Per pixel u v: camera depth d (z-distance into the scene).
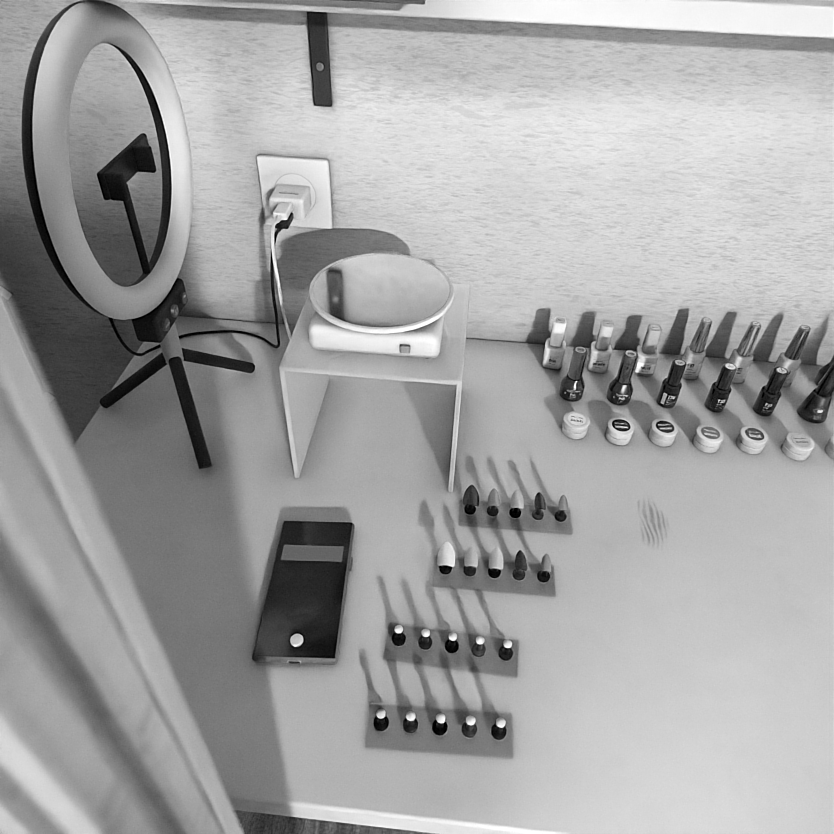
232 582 0.634
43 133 0.481
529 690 0.565
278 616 0.597
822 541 0.687
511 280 0.868
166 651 0.582
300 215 0.781
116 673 0.098
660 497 0.725
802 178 0.749
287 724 0.539
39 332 1.001
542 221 0.811
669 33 0.669
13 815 0.099
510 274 0.862
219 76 0.737
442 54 0.701
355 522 0.690
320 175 0.791
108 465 0.739
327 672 0.572
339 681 0.566
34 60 0.483
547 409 0.825
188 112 0.766
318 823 1.174
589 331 0.908
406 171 0.787
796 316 0.863
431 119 0.746
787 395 0.856
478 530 0.687
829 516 0.712
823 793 0.511
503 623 0.610
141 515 0.690
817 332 0.875
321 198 0.810
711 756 0.529
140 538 0.669
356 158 0.782
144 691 0.107
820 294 0.839
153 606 0.614
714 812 0.500
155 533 0.674
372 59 0.711
